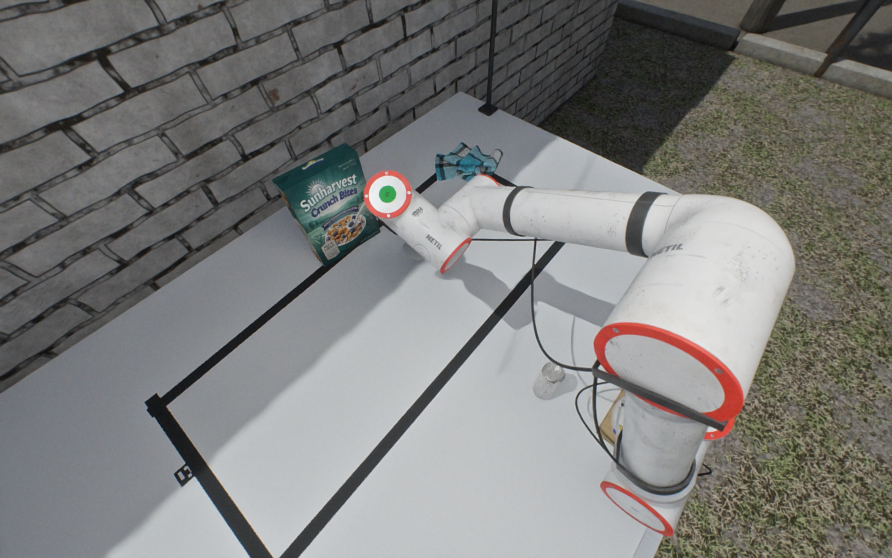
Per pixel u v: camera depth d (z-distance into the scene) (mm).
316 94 1219
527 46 2061
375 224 1090
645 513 568
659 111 2855
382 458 784
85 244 944
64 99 776
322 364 900
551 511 730
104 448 799
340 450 794
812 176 2439
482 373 885
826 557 1334
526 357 906
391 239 1116
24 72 714
